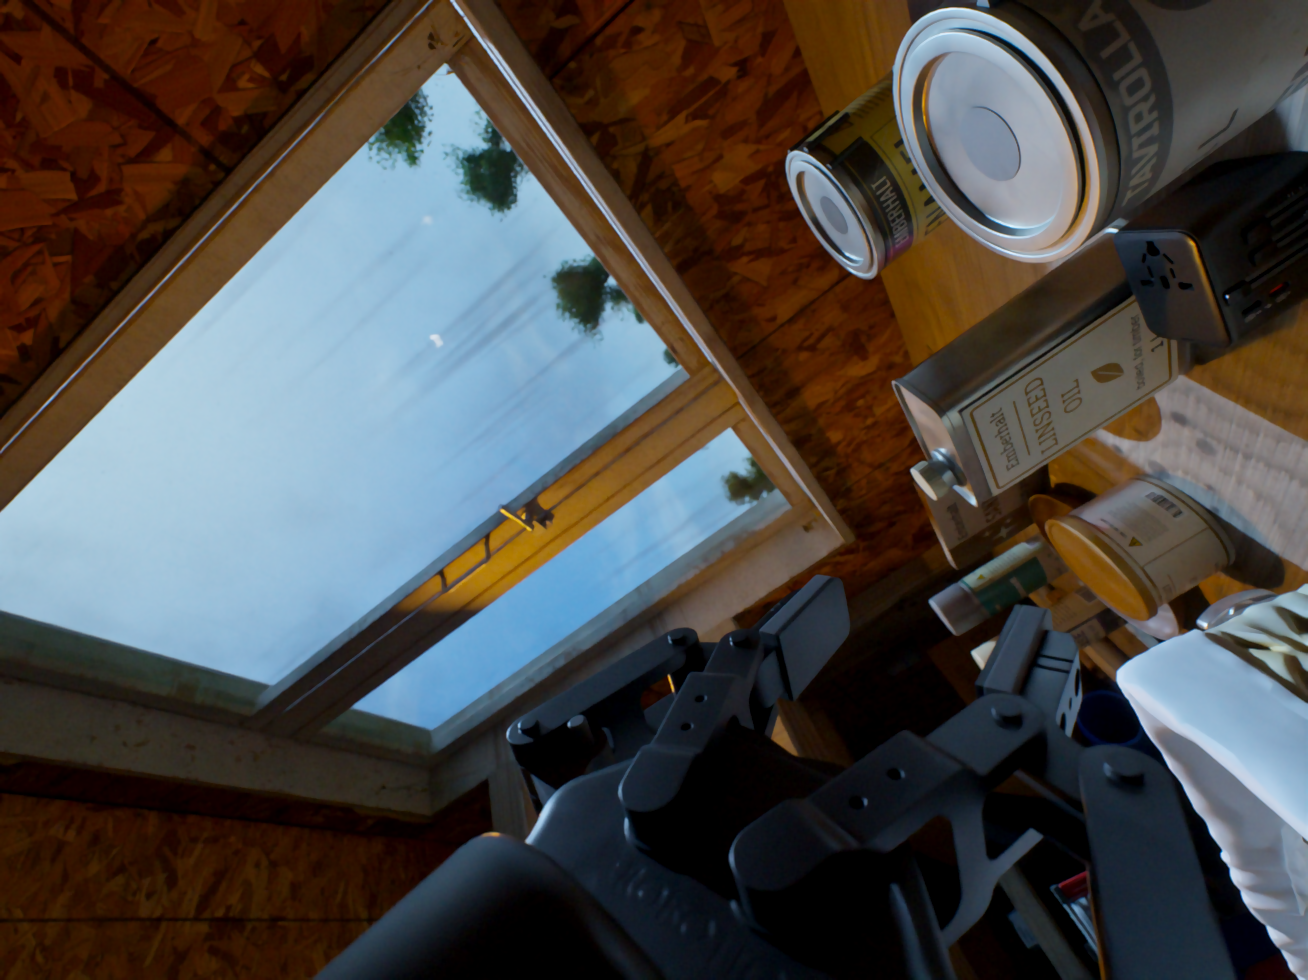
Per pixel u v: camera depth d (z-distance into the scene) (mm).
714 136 607
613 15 518
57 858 924
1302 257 265
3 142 455
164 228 520
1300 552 417
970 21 198
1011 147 223
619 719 151
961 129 242
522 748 139
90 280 529
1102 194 197
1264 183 254
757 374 829
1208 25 175
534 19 503
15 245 498
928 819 94
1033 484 743
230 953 1027
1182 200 280
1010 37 188
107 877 958
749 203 664
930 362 393
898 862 90
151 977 928
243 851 1139
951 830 97
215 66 463
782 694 164
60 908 893
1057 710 114
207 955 1000
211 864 1084
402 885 1362
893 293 778
